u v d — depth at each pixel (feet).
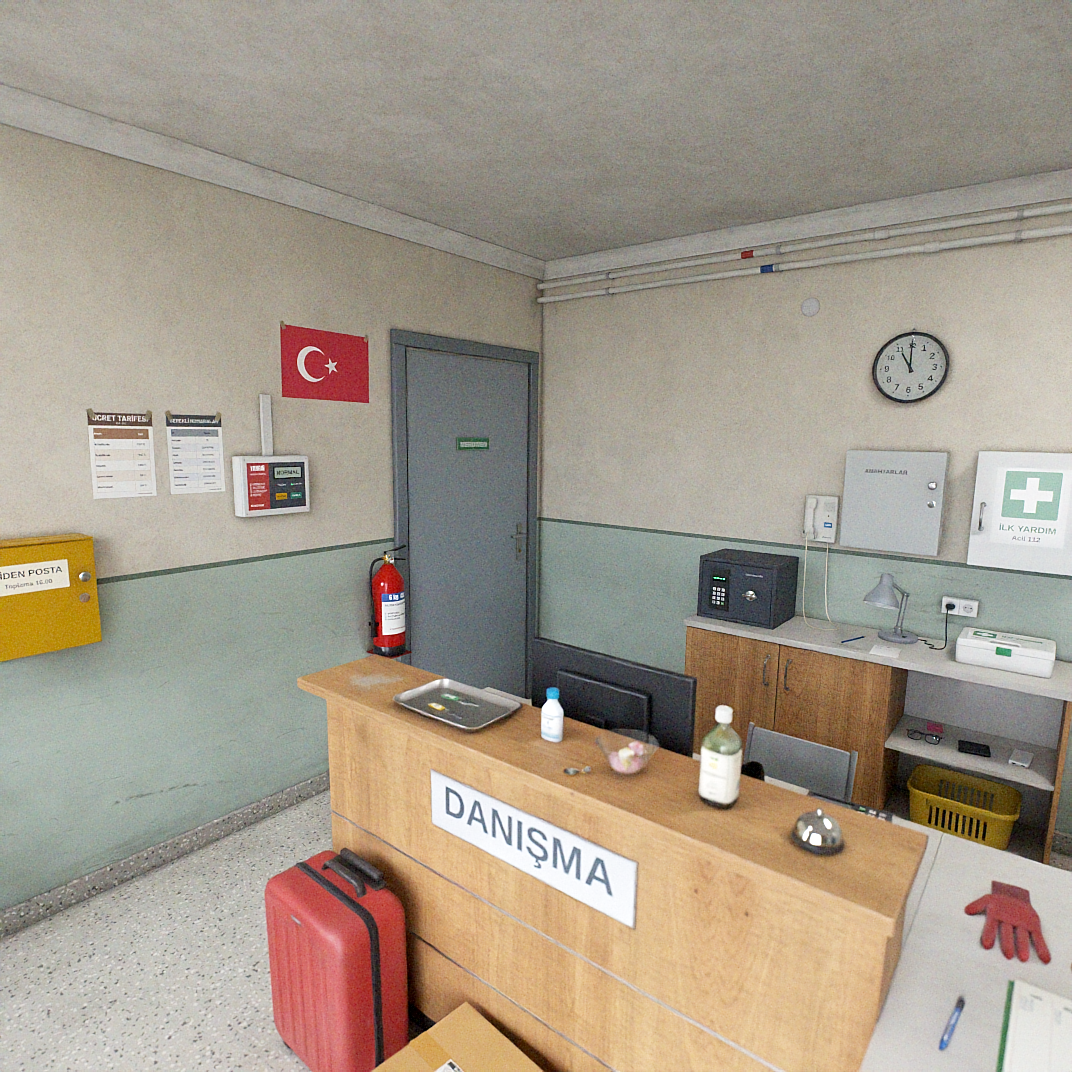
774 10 5.192
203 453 8.541
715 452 11.574
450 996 5.808
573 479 13.493
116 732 8.068
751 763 5.821
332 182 8.977
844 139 7.448
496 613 13.292
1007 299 8.795
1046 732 8.998
